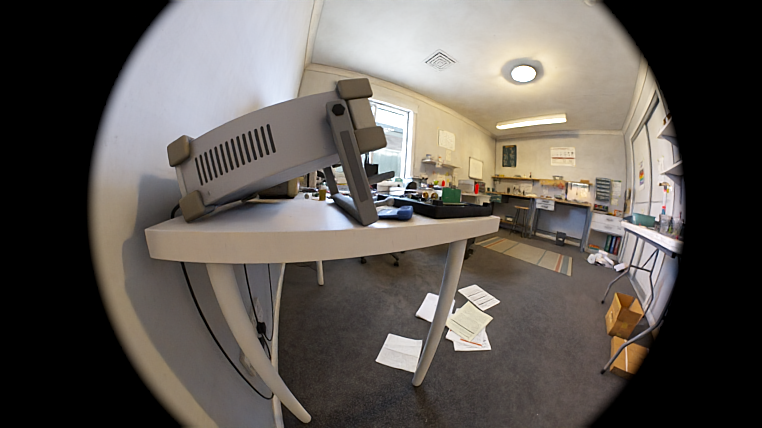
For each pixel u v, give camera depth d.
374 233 0.188
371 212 0.190
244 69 0.267
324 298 1.006
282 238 0.142
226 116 0.263
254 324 0.366
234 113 0.301
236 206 0.241
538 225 2.864
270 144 0.152
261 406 0.172
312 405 0.304
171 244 0.079
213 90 0.174
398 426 0.261
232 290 0.157
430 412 0.311
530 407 0.192
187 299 0.126
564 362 0.308
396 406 0.347
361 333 0.745
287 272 1.244
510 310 0.855
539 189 2.838
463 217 0.296
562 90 1.141
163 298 0.074
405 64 1.676
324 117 0.173
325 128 0.176
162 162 0.093
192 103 0.127
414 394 0.400
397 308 0.981
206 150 0.116
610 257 1.151
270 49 0.381
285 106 0.151
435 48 1.302
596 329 0.355
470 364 0.516
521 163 3.205
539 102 1.661
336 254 0.170
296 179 0.408
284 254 0.144
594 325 0.393
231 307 0.150
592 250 1.515
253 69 0.321
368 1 0.731
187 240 0.090
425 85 2.129
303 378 0.415
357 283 1.250
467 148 3.232
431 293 1.157
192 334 0.105
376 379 0.473
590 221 1.672
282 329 0.655
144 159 0.058
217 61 0.144
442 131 2.833
